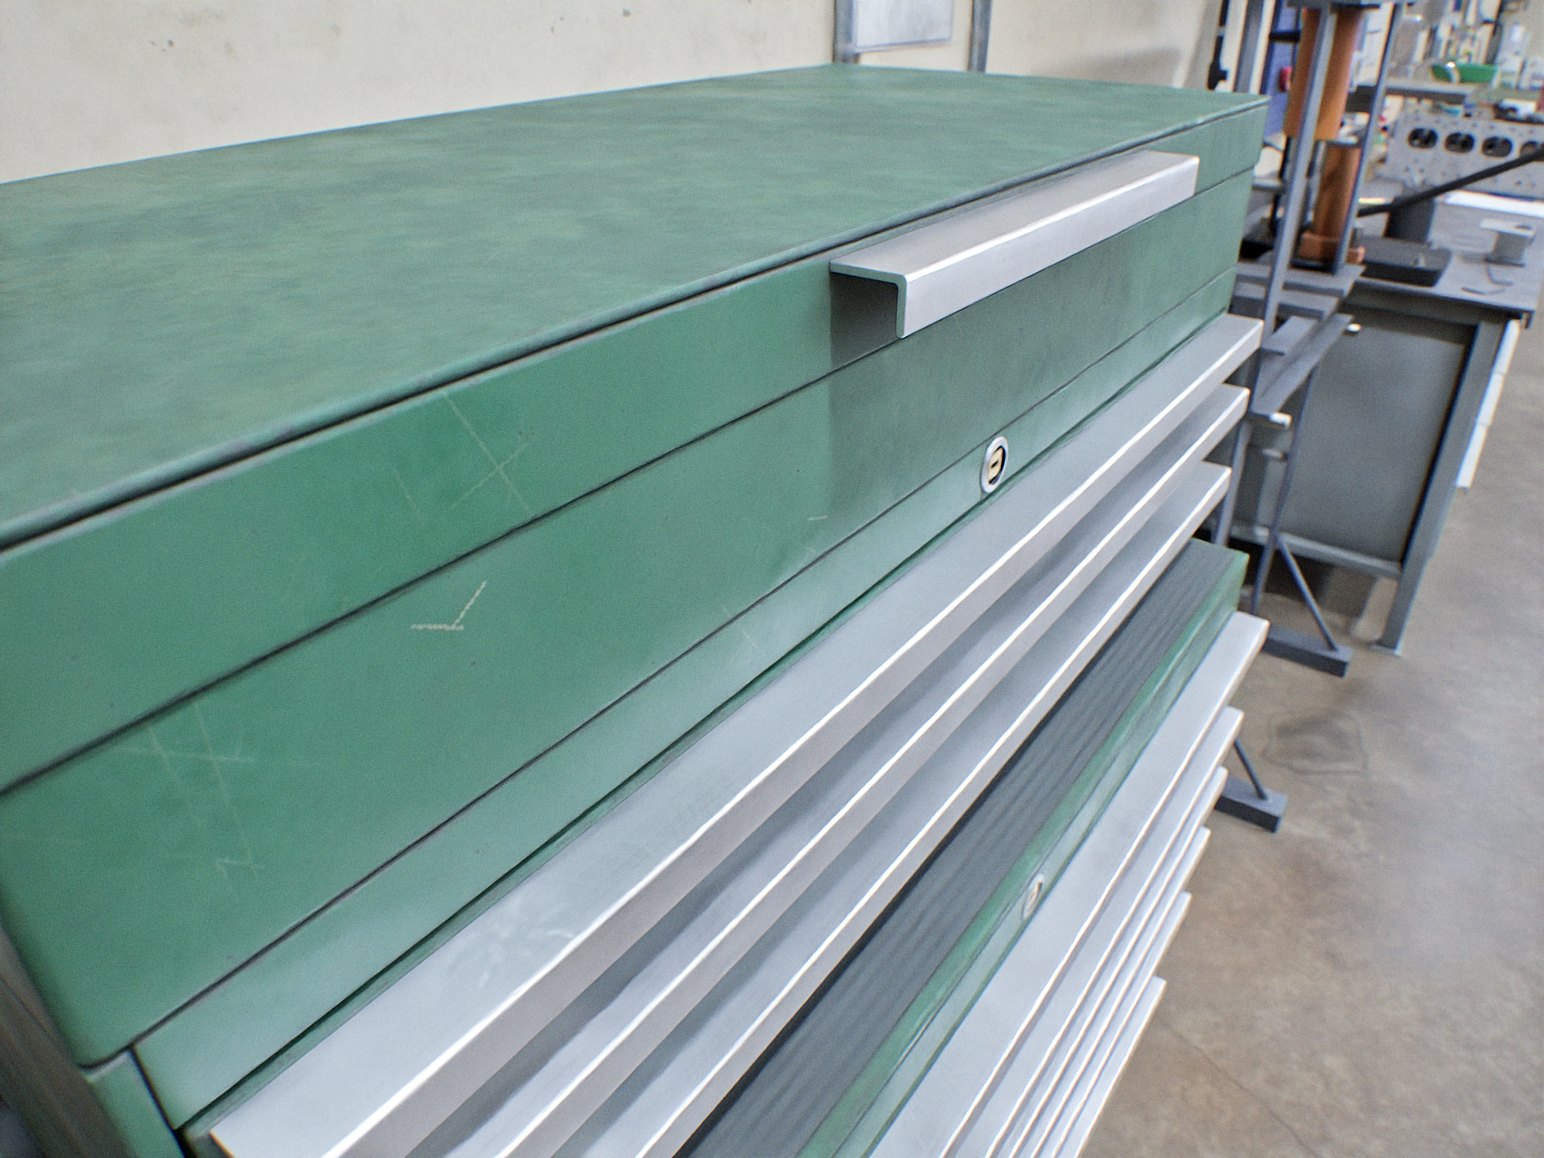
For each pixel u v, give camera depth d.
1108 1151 1.541
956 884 0.691
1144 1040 1.706
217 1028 0.281
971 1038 0.660
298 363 0.279
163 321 0.314
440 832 0.331
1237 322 0.936
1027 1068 0.767
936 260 0.411
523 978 0.333
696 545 0.397
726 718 0.448
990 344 0.559
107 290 0.347
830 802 0.497
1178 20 2.127
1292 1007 1.753
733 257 0.373
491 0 0.842
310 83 0.744
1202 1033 1.714
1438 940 1.867
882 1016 0.604
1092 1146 1.549
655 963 0.417
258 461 0.243
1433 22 2.193
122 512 0.220
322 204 0.466
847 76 0.973
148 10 0.643
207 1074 0.282
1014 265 0.466
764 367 0.395
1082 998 0.821
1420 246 2.474
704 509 0.394
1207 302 0.901
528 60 0.890
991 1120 0.732
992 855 0.712
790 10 1.144
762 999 0.496
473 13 0.833
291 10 0.716
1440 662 2.626
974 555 0.568
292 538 0.256
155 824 0.249
